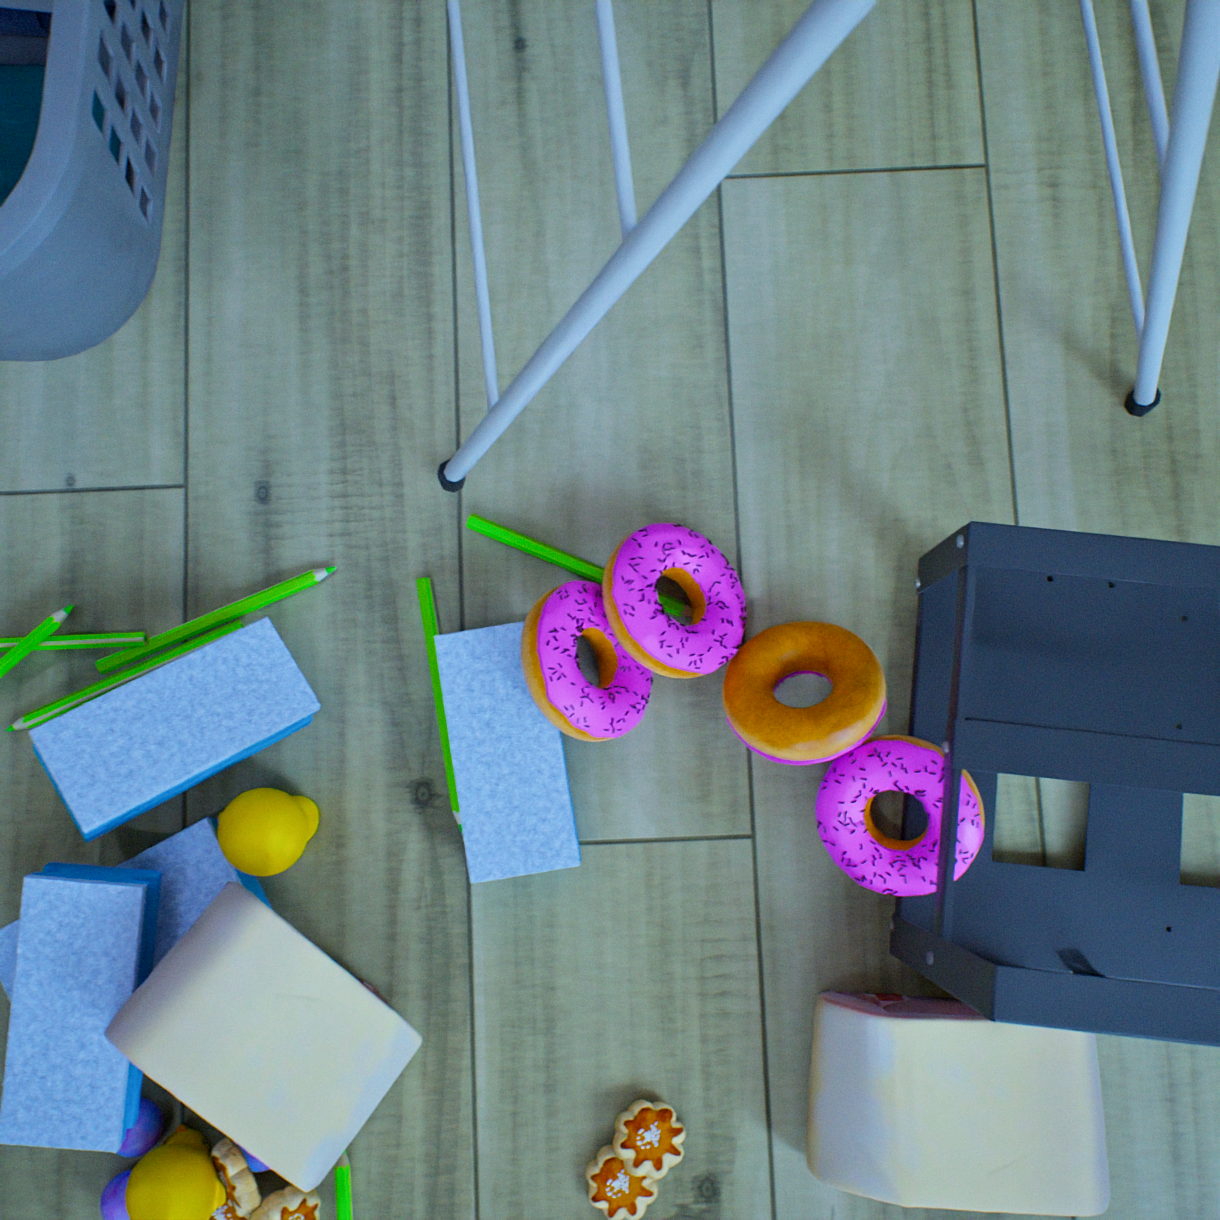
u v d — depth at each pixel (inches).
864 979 33.73
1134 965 33.14
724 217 36.57
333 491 35.75
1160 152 21.86
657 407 35.87
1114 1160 33.01
